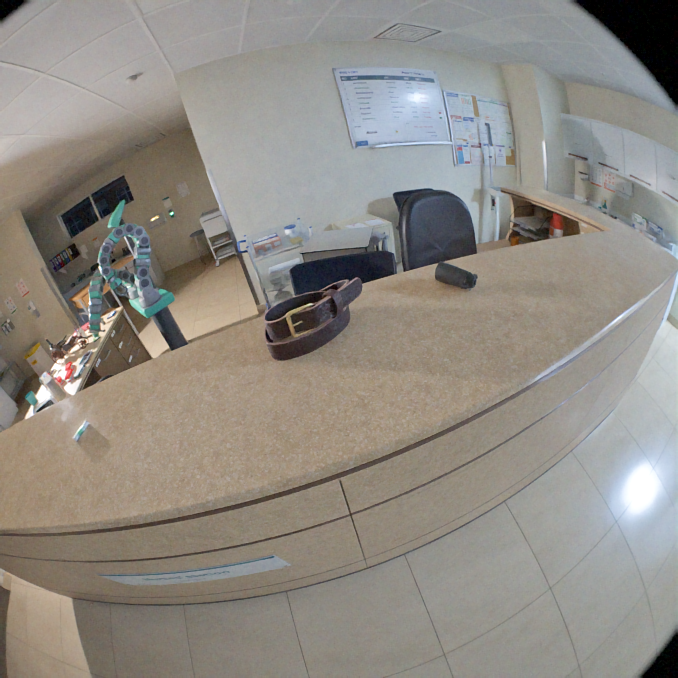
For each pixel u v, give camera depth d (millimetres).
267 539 517
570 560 745
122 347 2265
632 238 592
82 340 1945
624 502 747
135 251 1668
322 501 446
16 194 1801
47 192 2671
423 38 1202
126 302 5078
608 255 528
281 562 659
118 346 2200
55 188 2789
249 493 342
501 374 367
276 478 347
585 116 1163
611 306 380
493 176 2507
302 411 418
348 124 2011
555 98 1272
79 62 541
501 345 407
